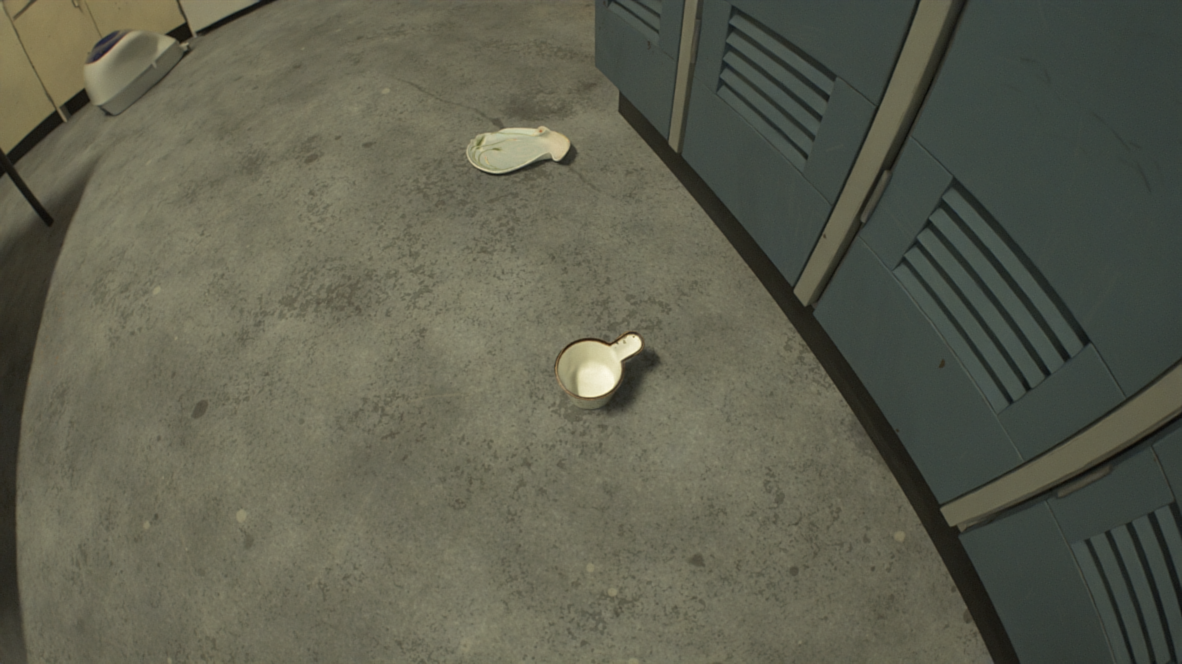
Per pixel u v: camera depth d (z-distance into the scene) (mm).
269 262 734
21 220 914
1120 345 198
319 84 1058
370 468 557
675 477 557
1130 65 130
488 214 777
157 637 403
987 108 245
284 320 671
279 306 685
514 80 1005
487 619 470
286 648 430
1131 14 112
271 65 1168
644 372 629
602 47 761
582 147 868
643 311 678
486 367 632
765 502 539
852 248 438
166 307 687
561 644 458
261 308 683
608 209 782
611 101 953
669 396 612
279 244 755
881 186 367
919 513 512
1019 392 299
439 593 483
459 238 750
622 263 722
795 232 513
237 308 683
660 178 823
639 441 581
